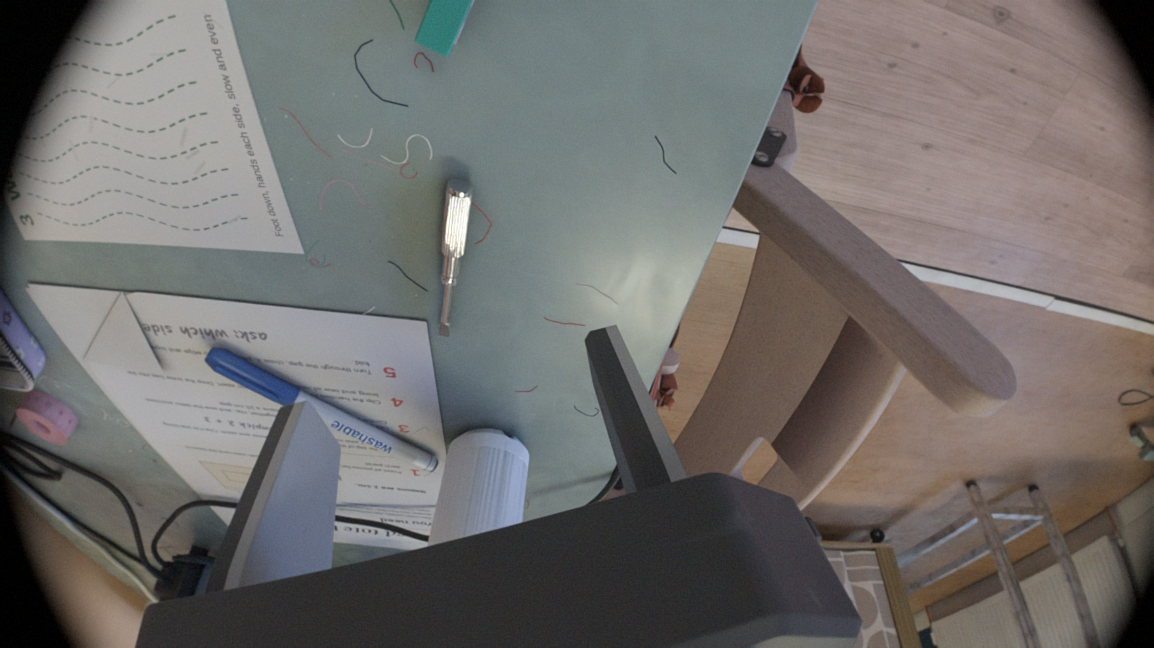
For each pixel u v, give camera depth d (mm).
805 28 144
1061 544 1775
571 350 250
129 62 147
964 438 1680
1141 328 1264
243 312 233
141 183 181
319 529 118
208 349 253
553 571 69
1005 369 219
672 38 147
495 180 183
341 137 171
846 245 261
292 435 117
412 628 65
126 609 669
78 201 186
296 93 159
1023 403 1531
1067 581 1701
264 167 178
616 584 66
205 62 149
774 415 381
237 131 167
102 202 187
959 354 219
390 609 67
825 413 330
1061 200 993
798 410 354
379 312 233
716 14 142
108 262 211
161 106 159
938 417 1586
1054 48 769
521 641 62
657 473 92
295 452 117
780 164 328
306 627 66
